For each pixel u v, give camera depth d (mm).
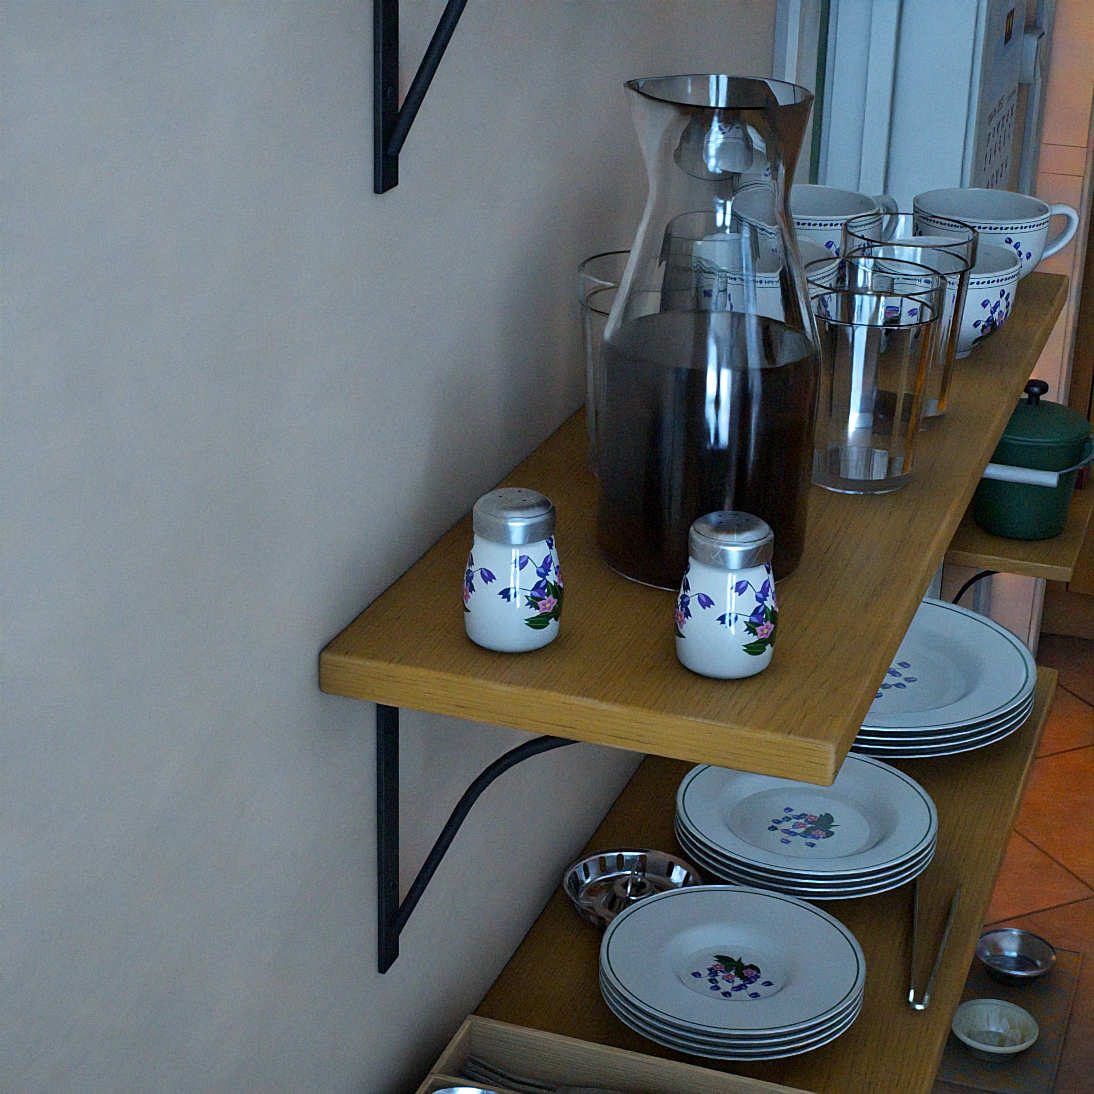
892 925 1280
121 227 704
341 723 948
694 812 1330
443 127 955
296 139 817
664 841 1364
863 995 1213
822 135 2485
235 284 788
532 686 884
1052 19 2951
